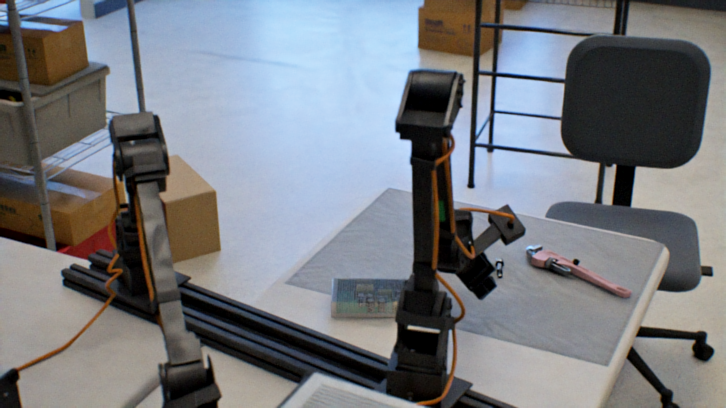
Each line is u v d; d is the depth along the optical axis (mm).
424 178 1594
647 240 2387
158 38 6277
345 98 5321
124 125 1717
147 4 6976
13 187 3345
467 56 5932
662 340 3309
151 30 6429
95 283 2147
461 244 1840
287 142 4798
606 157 3100
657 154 3058
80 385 1894
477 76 4117
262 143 4789
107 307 2136
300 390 1295
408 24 6518
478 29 4027
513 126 4962
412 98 1598
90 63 3237
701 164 4549
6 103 2957
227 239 3941
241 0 7056
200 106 5227
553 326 2062
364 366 1887
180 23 6564
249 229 4014
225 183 4396
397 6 6898
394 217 2497
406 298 1730
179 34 6349
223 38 6270
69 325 2076
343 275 2248
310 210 4160
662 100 3003
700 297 3544
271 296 2172
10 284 2222
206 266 3755
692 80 2964
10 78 3089
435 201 1594
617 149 3082
